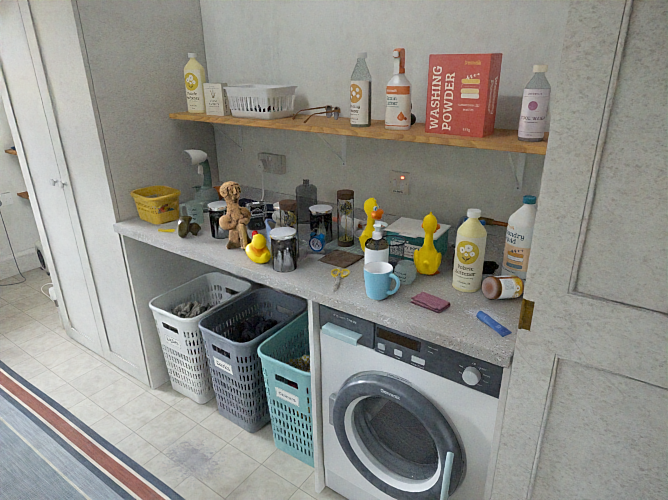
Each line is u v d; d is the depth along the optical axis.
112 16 1.840
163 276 2.278
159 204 1.963
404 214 1.867
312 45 1.866
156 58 2.028
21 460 1.964
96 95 1.855
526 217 1.356
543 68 1.235
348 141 1.912
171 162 2.201
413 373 1.363
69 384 2.425
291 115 1.923
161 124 2.116
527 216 1.356
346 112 1.873
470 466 1.349
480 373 1.224
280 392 1.829
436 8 1.542
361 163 1.909
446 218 1.764
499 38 1.460
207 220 2.047
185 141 2.239
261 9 1.956
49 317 3.058
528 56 1.429
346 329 1.455
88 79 1.820
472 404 1.275
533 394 1.094
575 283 0.965
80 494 1.807
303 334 2.193
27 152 2.359
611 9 0.781
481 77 1.322
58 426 2.143
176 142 2.200
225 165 2.400
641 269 0.886
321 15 1.800
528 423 1.127
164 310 2.326
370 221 1.617
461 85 1.364
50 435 2.093
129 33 1.909
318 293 1.411
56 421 2.173
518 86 1.472
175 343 2.171
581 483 1.104
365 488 1.667
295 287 1.462
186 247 1.760
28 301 3.265
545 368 1.056
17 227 3.629
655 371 0.921
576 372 1.025
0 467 1.932
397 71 1.464
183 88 2.168
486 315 1.225
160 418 2.186
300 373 1.696
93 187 2.074
